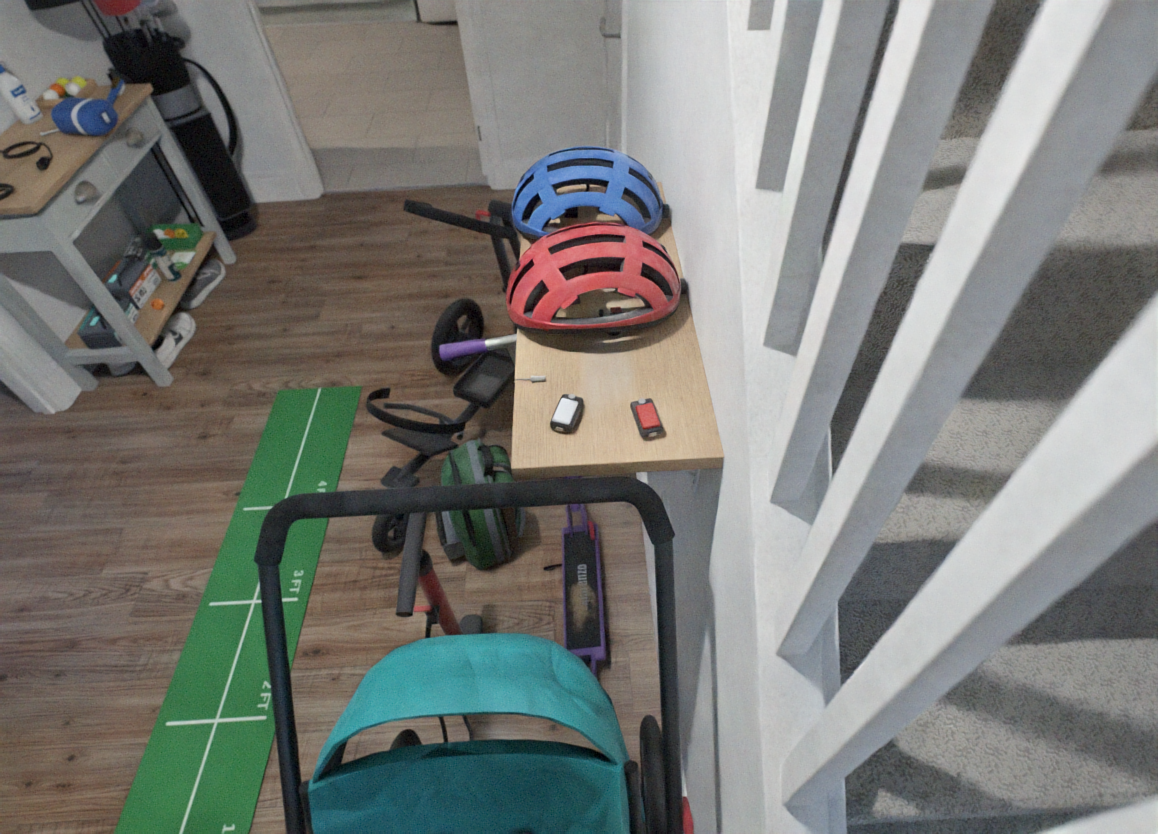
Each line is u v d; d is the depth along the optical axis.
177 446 2.160
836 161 0.491
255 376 2.368
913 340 0.343
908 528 0.713
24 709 1.618
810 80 0.467
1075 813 0.886
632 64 1.626
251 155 2.997
